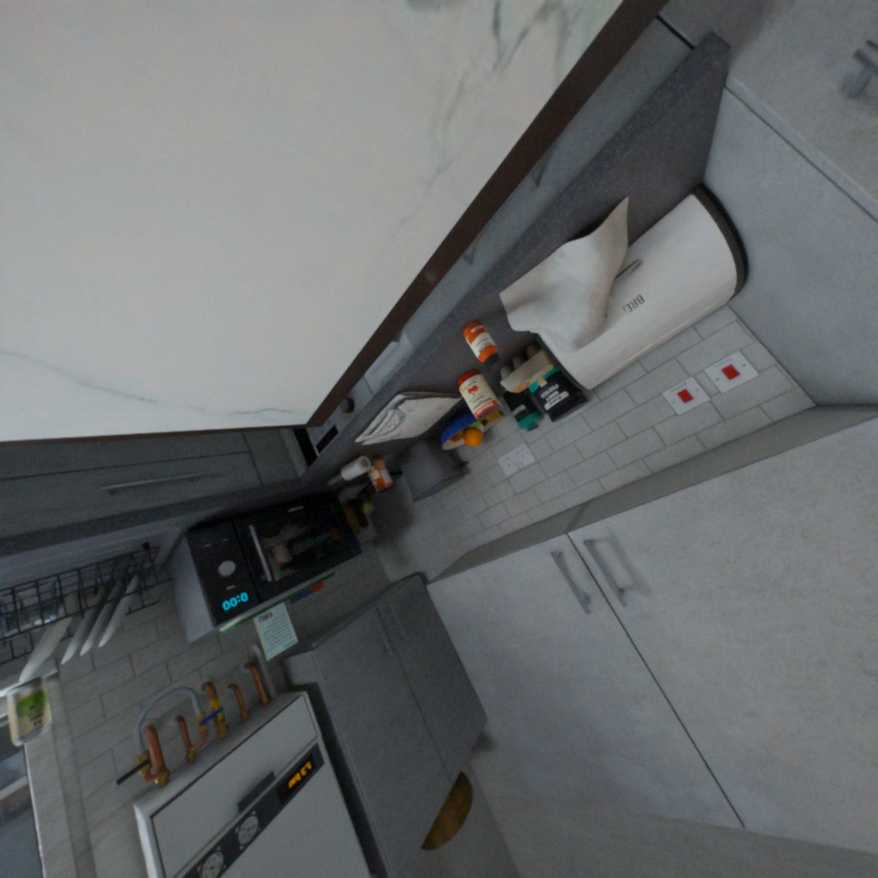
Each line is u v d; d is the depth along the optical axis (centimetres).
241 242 33.1
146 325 36.1
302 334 49.0
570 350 70.8
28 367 34.0
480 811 146.7
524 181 49.8
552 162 50.4
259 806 81.2
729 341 80.8
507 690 97.2
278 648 97.3
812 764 58.1
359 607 148.8
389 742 106.9
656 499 68.0
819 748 57.2
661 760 73.3
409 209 38.9
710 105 40.7
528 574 88.3
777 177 41.1
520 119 35.6
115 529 67.0
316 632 137.0
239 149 26.6
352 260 41.5
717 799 67.6
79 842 83.7
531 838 138.0
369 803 94.8
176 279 33.3
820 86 33.9
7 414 37.6
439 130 32.6
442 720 123.7
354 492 135.0
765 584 59.0
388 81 27.3
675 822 102.5
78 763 82.2
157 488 78.9
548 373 95.5
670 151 44.8
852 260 39.4
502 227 56.5
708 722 67.0
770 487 57.1
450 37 26.7
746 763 63.9
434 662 134.4
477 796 149.3
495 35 28.0
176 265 32.1
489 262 58.8
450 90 30.0
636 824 110.1
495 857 141.0
